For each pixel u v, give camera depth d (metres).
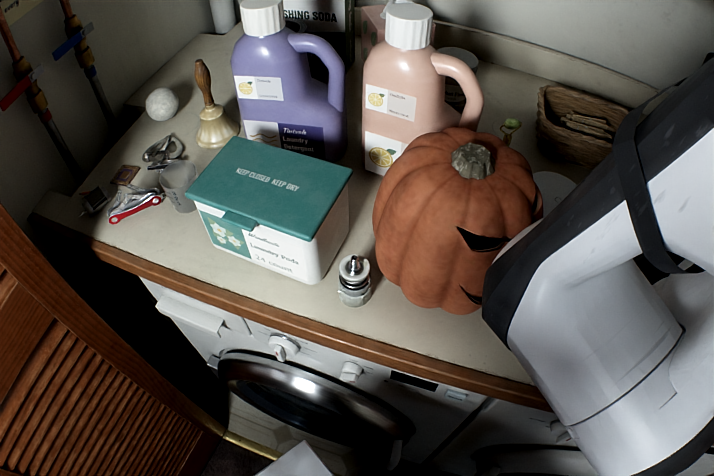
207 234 0.626
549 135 0.683
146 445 0.882
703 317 0.186
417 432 0.897
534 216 0.445
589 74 0.812
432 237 0.425
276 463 0.419
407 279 0.480
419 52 0.509
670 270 0.114
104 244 0.617
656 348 0.192
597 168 0.140
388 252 0.484
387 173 0.478
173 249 0.612
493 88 0.833
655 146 0.100
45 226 0.640
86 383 0.639
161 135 0.755
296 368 0.759
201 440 1.150
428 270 0.449
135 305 1.079
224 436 1.301
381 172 0.670
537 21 0.808
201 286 0.578
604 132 0.704
